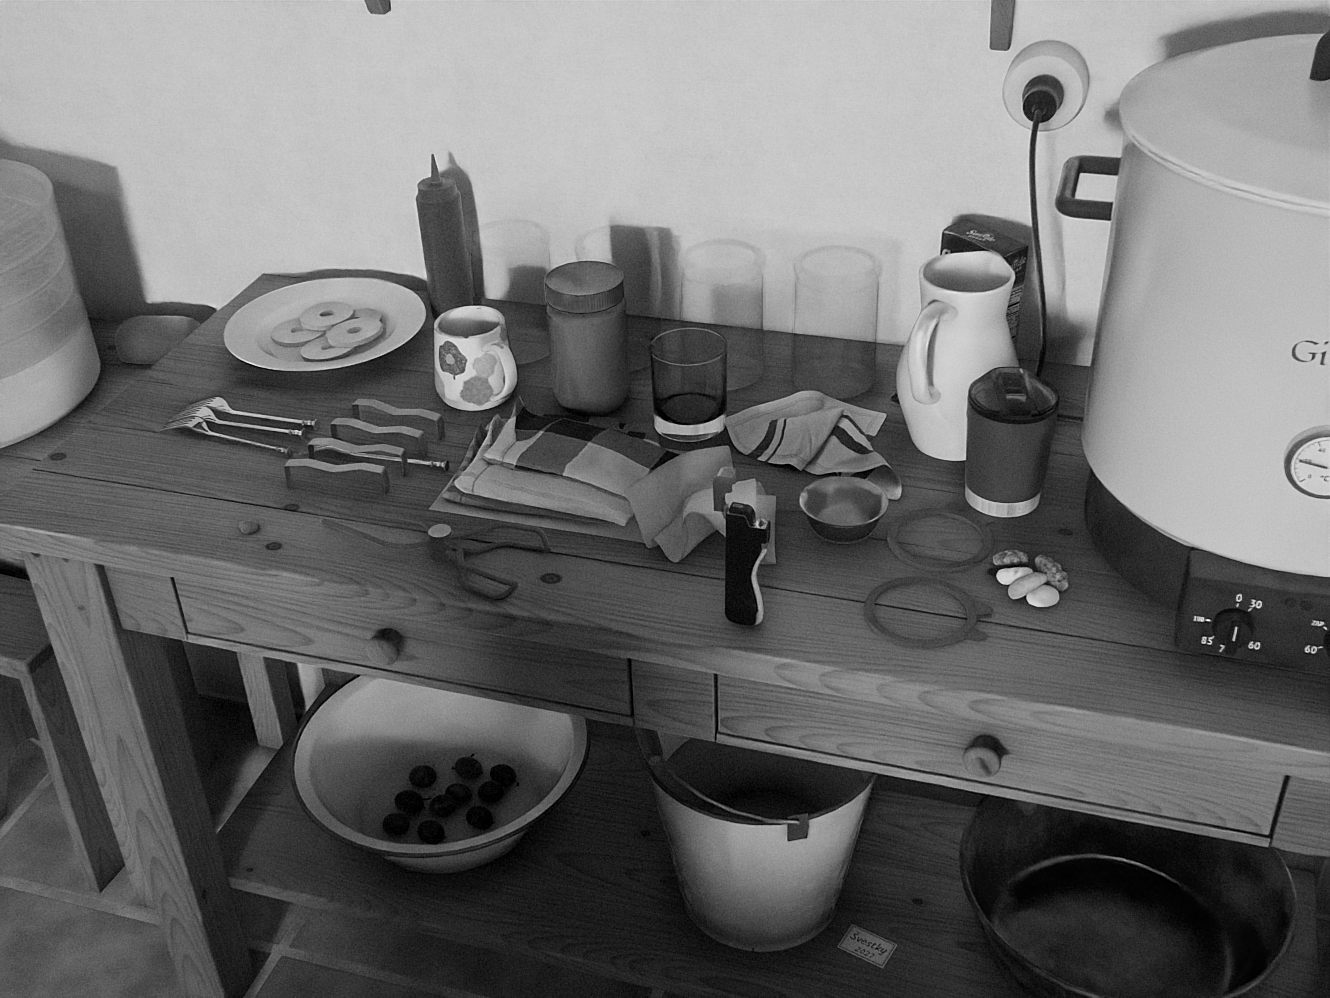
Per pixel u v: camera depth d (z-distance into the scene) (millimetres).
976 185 1639
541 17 1686
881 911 1847
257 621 1556
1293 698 1242
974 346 1477
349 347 1777
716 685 1417
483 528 1440
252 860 1955
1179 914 1824
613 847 1950
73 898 2168
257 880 1927
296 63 1813
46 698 1988
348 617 1511
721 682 1405
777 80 1643
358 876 1926
